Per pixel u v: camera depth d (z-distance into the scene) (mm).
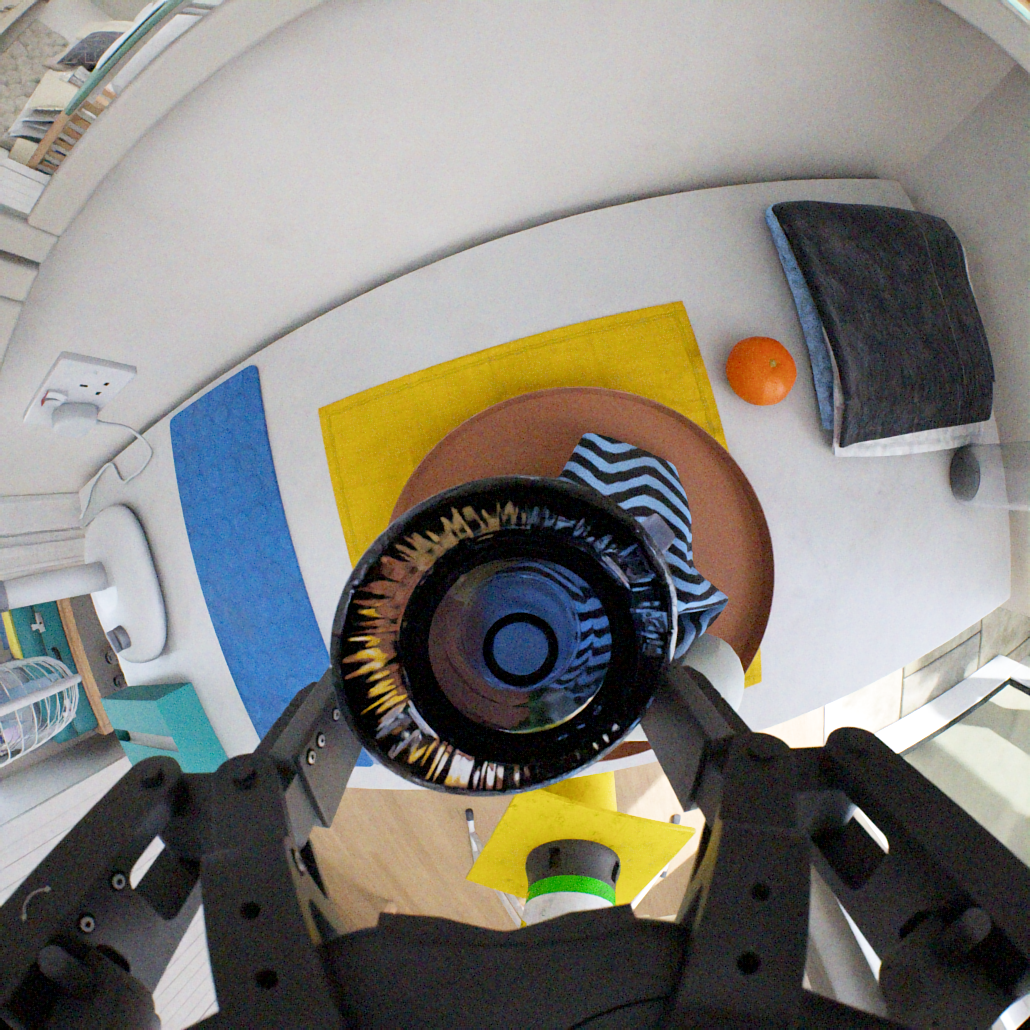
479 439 293
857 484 246
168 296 215
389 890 1234
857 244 199
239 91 100
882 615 244
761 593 262
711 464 266
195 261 199
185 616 366
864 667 248
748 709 268
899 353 199
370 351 308
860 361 205
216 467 340
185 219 160
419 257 307
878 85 116
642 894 869
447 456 298
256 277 249
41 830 386
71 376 213
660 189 274
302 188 184
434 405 300
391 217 244
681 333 266
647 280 269
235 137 125
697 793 59
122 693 367
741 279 255
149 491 370
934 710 774
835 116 163
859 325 204
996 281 172
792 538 259
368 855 1231
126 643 347
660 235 264
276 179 168
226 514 339
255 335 327
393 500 309
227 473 337
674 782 67
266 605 335
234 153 135
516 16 104
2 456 235
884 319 200
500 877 482
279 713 342
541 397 284
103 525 353
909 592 238
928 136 148
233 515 337
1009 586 208
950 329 186
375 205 226
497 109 168
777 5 80
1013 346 180
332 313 314
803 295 229
